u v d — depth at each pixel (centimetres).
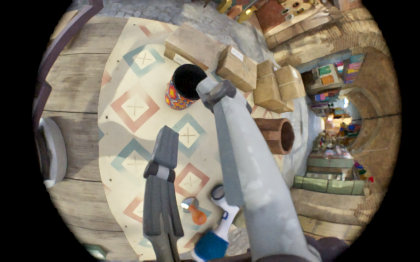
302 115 377.8
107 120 17.7
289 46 229.7
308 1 113.9
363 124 332.9
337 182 153.2
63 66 8.4
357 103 363.8
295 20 173.9
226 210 27.7
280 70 39.3
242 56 38.2
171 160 6.0
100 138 16.2
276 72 41.0
